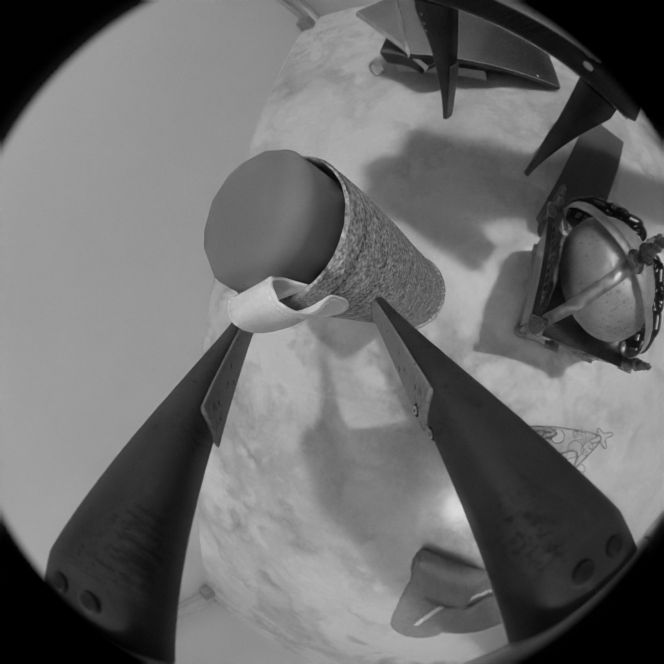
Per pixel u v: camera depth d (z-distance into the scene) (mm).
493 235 222
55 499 192
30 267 167
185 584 396
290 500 322
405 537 249
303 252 87
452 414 56
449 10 69
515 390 211
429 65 196
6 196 107
